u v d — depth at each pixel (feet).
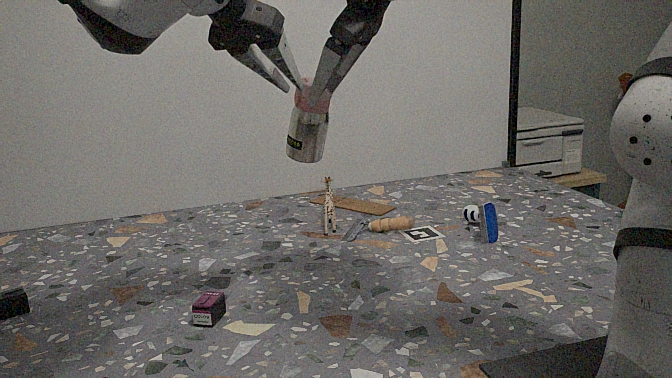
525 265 3.923
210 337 3.244
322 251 4.324
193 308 3.329
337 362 2.953
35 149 4.972
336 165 5.764
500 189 5.537
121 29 2.213
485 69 5.948
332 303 3.549
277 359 3.005
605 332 3.093
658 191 2.105
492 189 5.549
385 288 3.704
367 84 5.641
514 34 5.871
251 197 5.607
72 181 5.120
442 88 5.869
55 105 4.929
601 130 8.870
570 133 7.096
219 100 5.293
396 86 5.729
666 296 2.000
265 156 5.543
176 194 5.401
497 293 3.566
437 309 3.416
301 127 3.312
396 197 5.462
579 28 8.307
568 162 7.144
